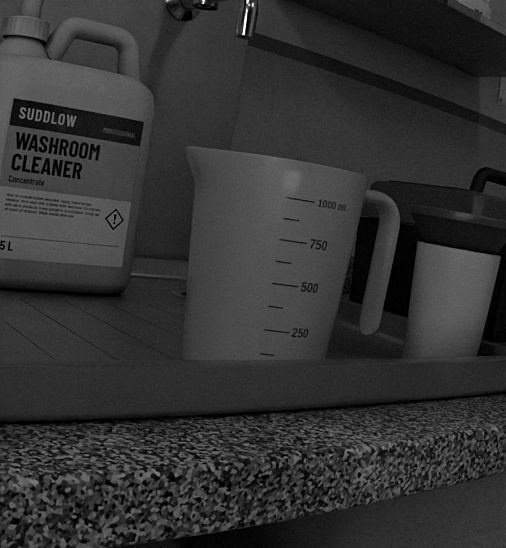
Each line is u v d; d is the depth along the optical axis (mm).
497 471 483
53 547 286
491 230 574
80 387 349
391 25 1068
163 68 927
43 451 308
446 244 592
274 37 1026
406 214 898
